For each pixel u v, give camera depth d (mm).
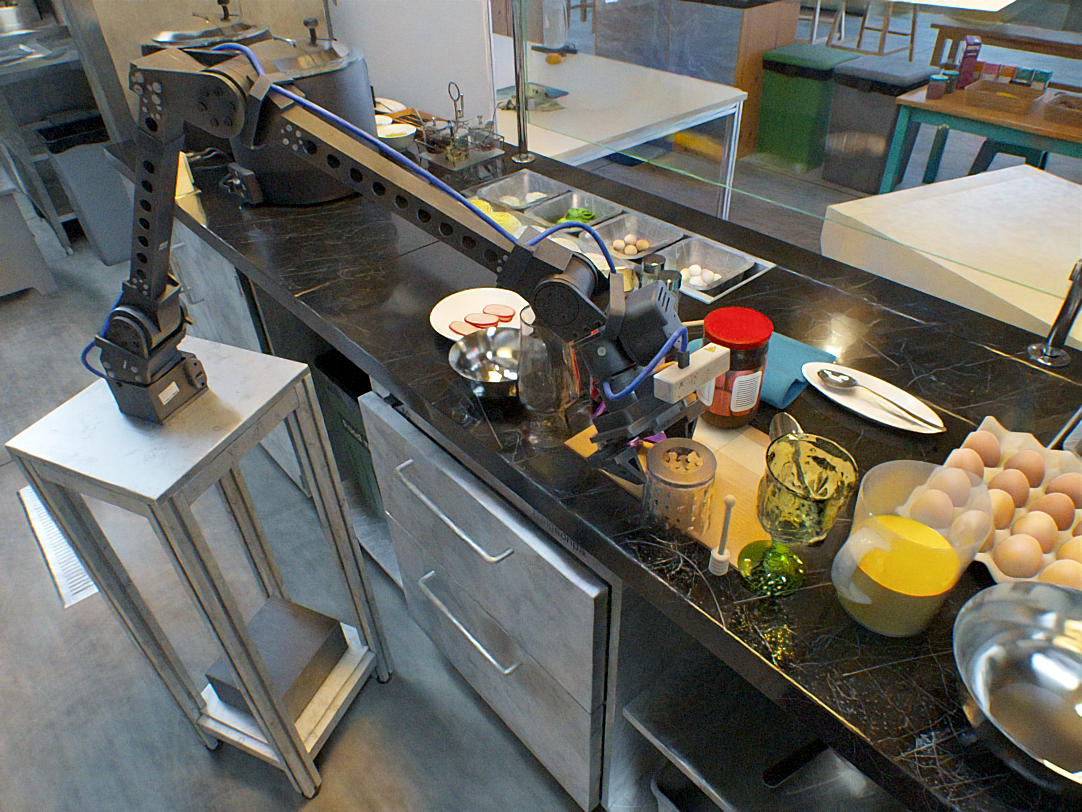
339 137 751
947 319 1181
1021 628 682
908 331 1157
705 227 1485
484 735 1588
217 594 1091
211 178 1821
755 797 1016
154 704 1670
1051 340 1067
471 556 1198
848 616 744
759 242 1424
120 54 2002
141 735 1610
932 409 1001
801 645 720
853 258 1592
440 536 1272
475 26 1904
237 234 1545
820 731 687
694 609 762
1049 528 755
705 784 1033
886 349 1120
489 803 1473
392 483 1348
